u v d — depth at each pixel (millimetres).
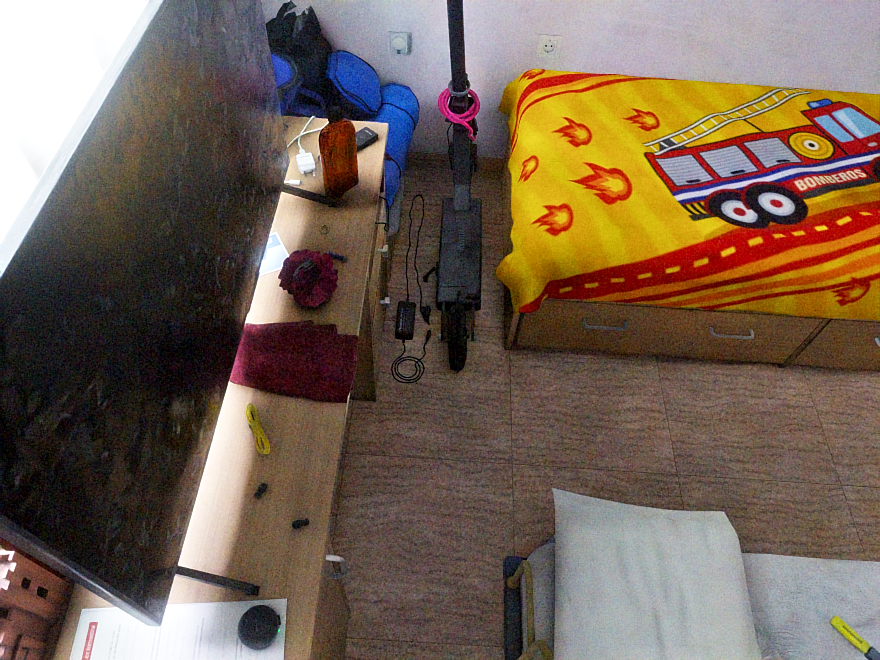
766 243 1752
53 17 995
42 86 956
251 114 1128
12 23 878
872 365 2114
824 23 2095
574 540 1229
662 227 1783
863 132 2084
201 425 980
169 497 873
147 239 754
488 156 2596
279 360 1163
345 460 1883
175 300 849
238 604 951
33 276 544
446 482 1860
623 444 1961
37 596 873
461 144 2252
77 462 634
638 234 1760
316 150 1562
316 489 1064
